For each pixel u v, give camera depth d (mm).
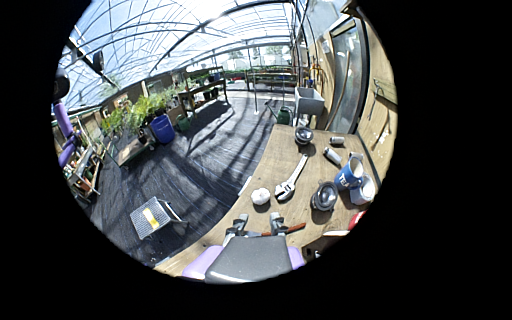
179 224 390
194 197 776
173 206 615
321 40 444
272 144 358
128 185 664
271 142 370
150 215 271
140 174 984
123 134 2513
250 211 146
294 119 1383
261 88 4505
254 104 2880
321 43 477
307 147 276
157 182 919
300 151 276
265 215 122
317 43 589
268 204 151
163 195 736
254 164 1119
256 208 151
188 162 1313
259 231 78
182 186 916
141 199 543
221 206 663
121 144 1830
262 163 291
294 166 233
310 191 123
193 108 2543
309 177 167
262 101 2986
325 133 285
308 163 214
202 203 704
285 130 411
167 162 1316
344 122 945
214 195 802
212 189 880
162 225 221
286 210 111
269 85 4892
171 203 650
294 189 160
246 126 1948
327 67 532
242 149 1416
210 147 1576
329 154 171
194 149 1575
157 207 395
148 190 742
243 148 1430
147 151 1580
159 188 828
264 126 1820
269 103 2756
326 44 372
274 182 211
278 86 4467
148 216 248
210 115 2723
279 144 347
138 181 833
